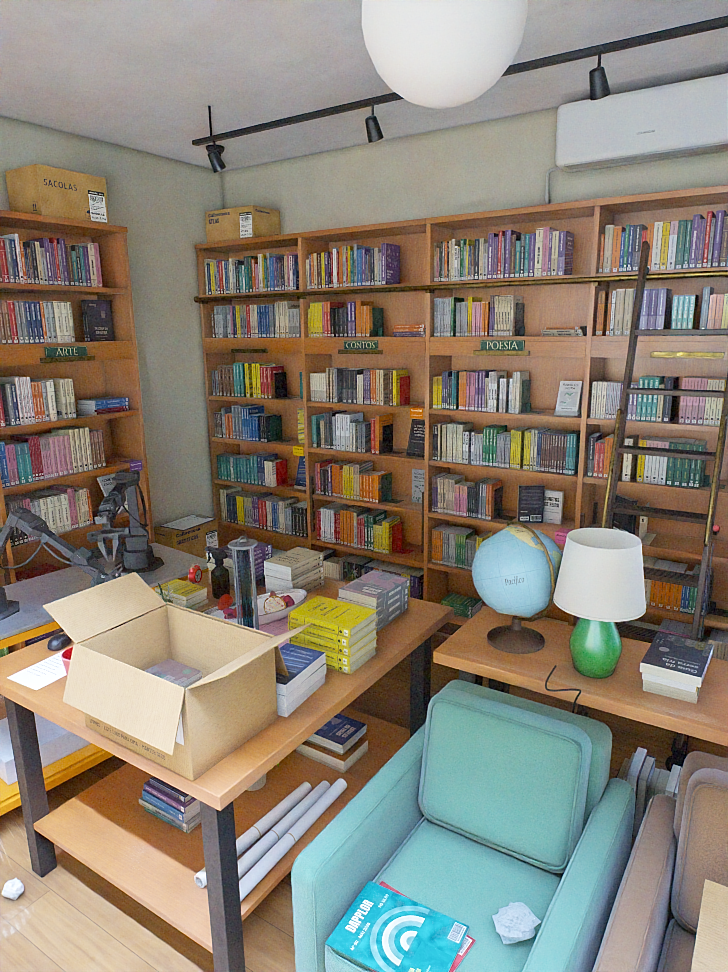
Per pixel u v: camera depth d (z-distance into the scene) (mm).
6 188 3375
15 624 2390
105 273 3788
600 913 1487
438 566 3915
